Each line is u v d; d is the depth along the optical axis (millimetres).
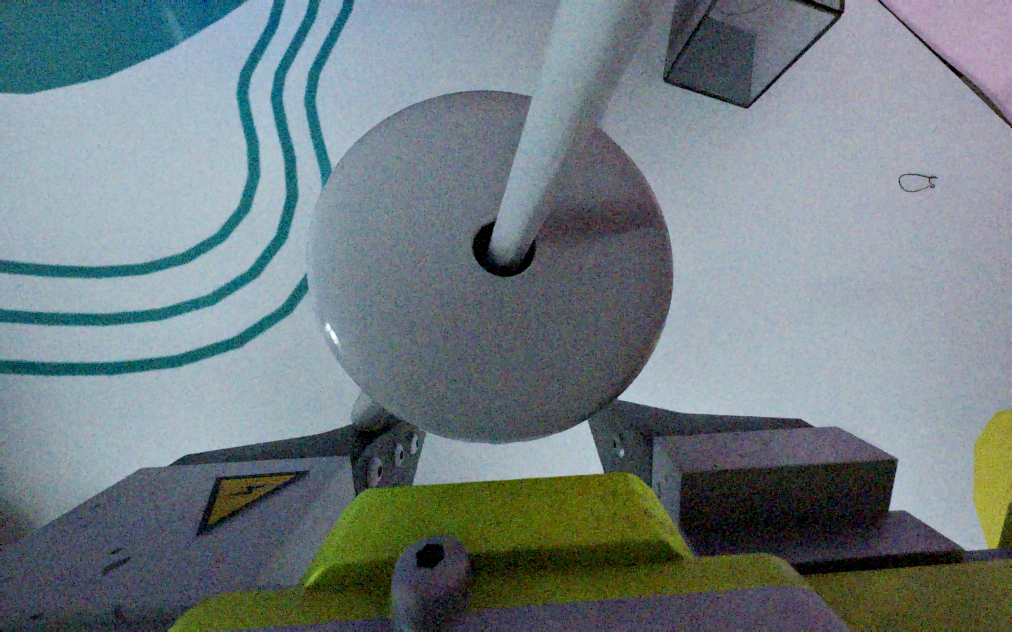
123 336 195
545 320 59
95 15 223
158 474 61
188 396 194
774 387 245
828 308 263
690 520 58
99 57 219
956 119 316
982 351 276
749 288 256
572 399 58
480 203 61
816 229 274
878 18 324
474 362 56
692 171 267
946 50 323
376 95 241
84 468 182
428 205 60
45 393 185
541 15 272
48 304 192
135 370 193
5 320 188
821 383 251
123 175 209
